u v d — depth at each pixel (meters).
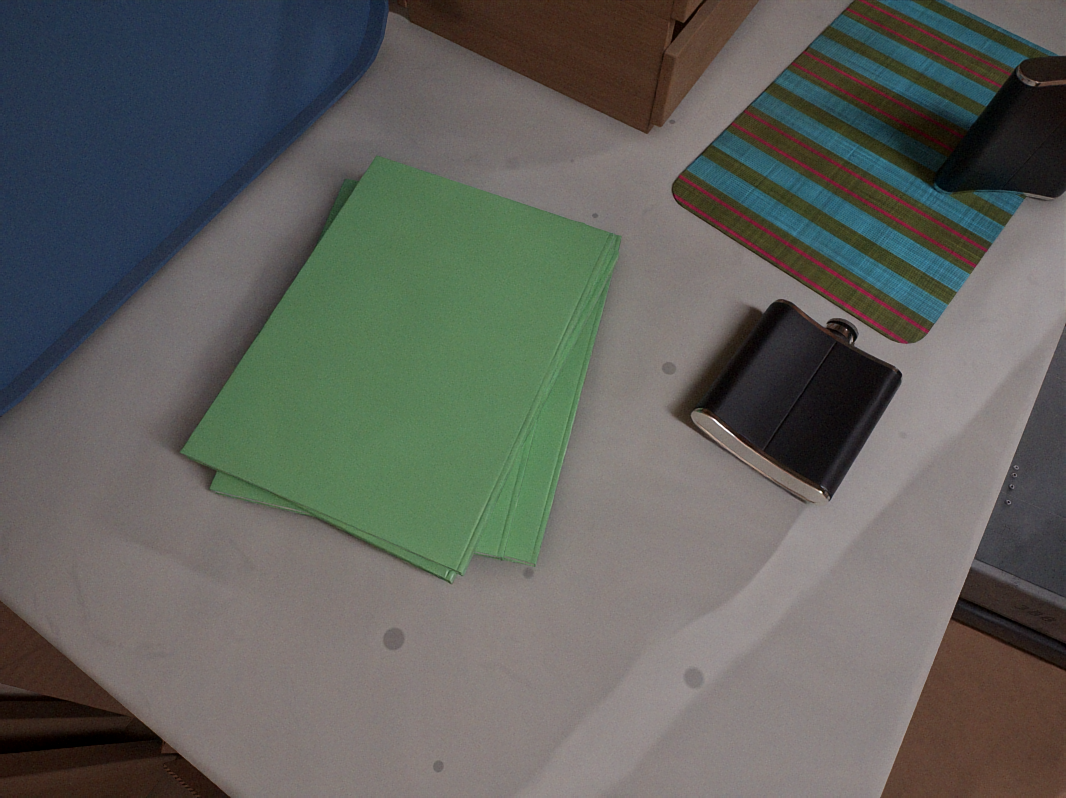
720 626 0.378
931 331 0.454
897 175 0.507
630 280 0.471
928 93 0.540
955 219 0.490
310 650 0.373
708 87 0.545
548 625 0.378
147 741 0.944
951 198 0.498
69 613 0.381
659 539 0.398
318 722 0.359
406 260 0.422
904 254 0.478
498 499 0.379
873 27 0.571
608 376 0.441
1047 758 1.008
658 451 0.420
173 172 0.465
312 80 0.525
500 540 0.370
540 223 0.434
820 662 0.371
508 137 0.524
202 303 0.463
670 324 0.456
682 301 0.464
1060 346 1.003
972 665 1.061
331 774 0.349
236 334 0.453
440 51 0.562
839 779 0.348
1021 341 0.451
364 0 0.534
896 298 0.463
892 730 0.357
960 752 1.012
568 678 0.367
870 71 0.550
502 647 0.374
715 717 0.360
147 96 0.431
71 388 0.437
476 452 0.371
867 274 0.471
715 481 0.412
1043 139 0.451
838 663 0.370
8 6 0.356
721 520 0.402
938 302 0.462
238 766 0.350
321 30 0.514
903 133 0.523
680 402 0.433
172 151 0.459
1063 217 0.493
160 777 0.959
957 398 0.434
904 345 0.450
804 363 0.420
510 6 0.502
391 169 0.452
